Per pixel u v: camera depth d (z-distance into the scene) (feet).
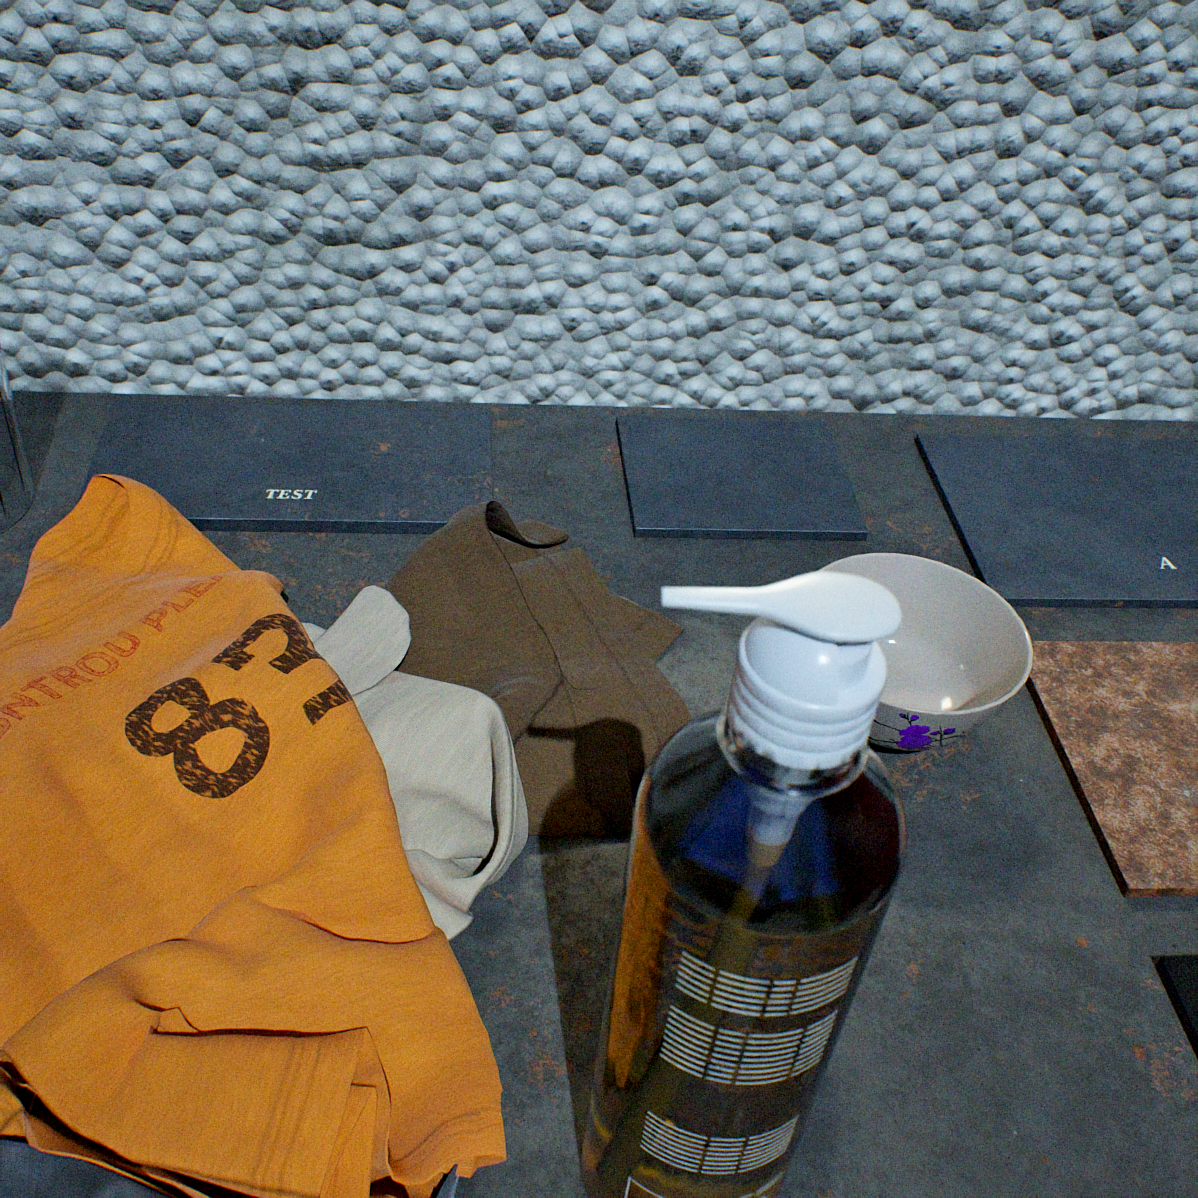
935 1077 1.467
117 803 1.589
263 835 1.592
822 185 2.553
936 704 1.877
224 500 2.101
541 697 1.749
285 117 2.388
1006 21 2.370
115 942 1.457
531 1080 1.425
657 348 2.760
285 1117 1.278
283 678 1.667
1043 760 1.851
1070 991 1.567
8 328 2.618
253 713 1.651
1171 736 1.880
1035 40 2.397
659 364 2.786
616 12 2.308
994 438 2.437
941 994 1.549
